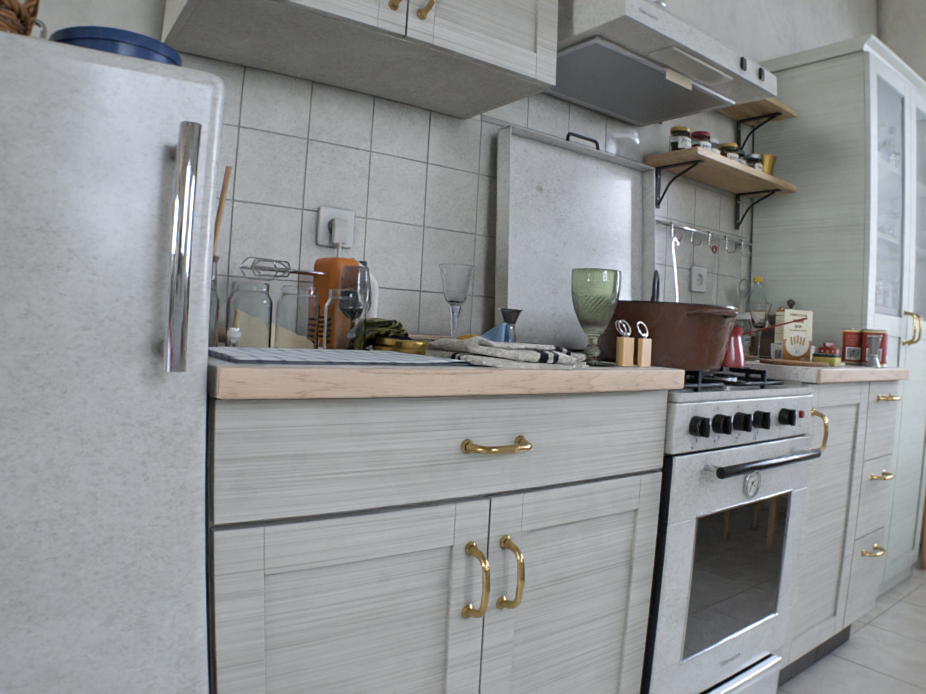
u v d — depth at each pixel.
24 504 0.578
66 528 0.602
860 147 2.027
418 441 0.869
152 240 0.643
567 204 1.746
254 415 0.738
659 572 1.194
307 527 0.781
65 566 0.601
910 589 2.369
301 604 0.787
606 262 1.832
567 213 1.745
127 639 0.637
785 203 2.255
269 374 0.714
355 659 0.833
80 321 0.606
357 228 1.444
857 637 1.969
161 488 0.658
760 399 1.342
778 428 1.395
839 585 1.713
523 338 1.651
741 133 2.328
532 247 1.671
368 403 0.824
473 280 1.636
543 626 1.032
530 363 0.980
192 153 0.606
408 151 1.510
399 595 0.870
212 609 0.723
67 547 0.602
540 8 1.299
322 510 0.792
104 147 0.610
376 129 1.458
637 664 1.173
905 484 2.347
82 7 1.088
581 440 1.048
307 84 1.356
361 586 0.836
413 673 0.888
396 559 0.866
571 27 1.372
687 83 1.519
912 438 2.362
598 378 1.018
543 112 1.746
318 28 1.091
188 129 0.602
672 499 1.167
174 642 0.667
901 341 2.213
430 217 1.553
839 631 1.738
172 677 0.665
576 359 1.008
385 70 1.285
